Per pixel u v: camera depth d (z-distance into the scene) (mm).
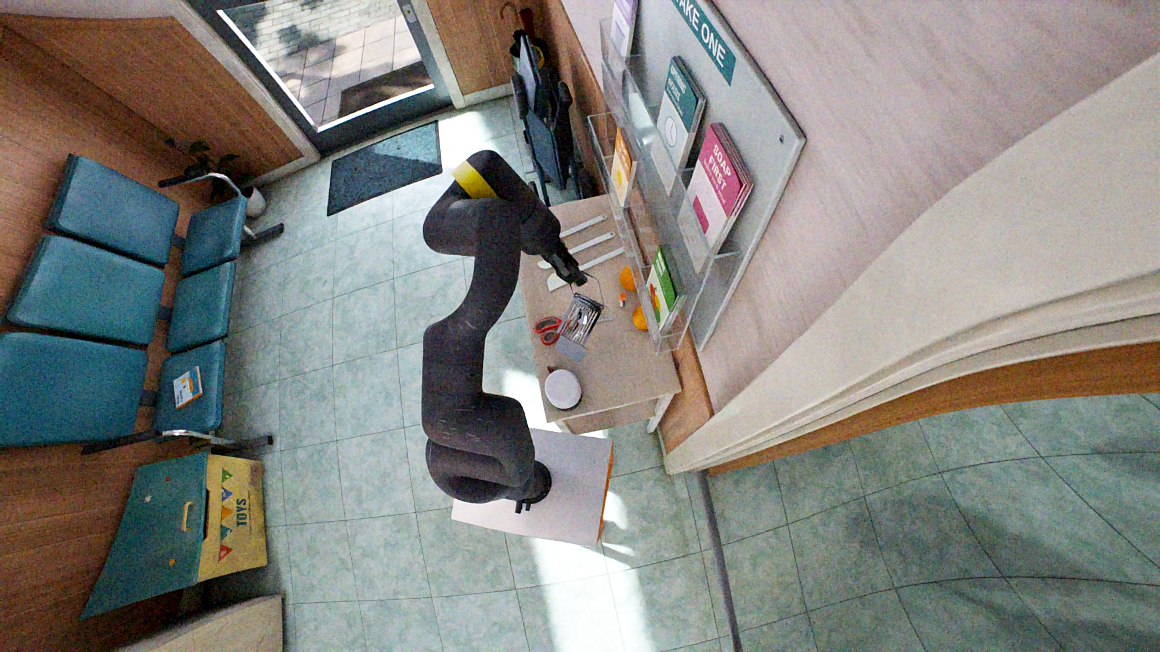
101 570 1586
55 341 1536
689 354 996
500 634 1686
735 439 739
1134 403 1658
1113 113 154
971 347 240
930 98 212
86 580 1555
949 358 279
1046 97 176
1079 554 1517
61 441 1487
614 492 1832
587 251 1294
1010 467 1616
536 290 1274
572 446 1252
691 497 1783
